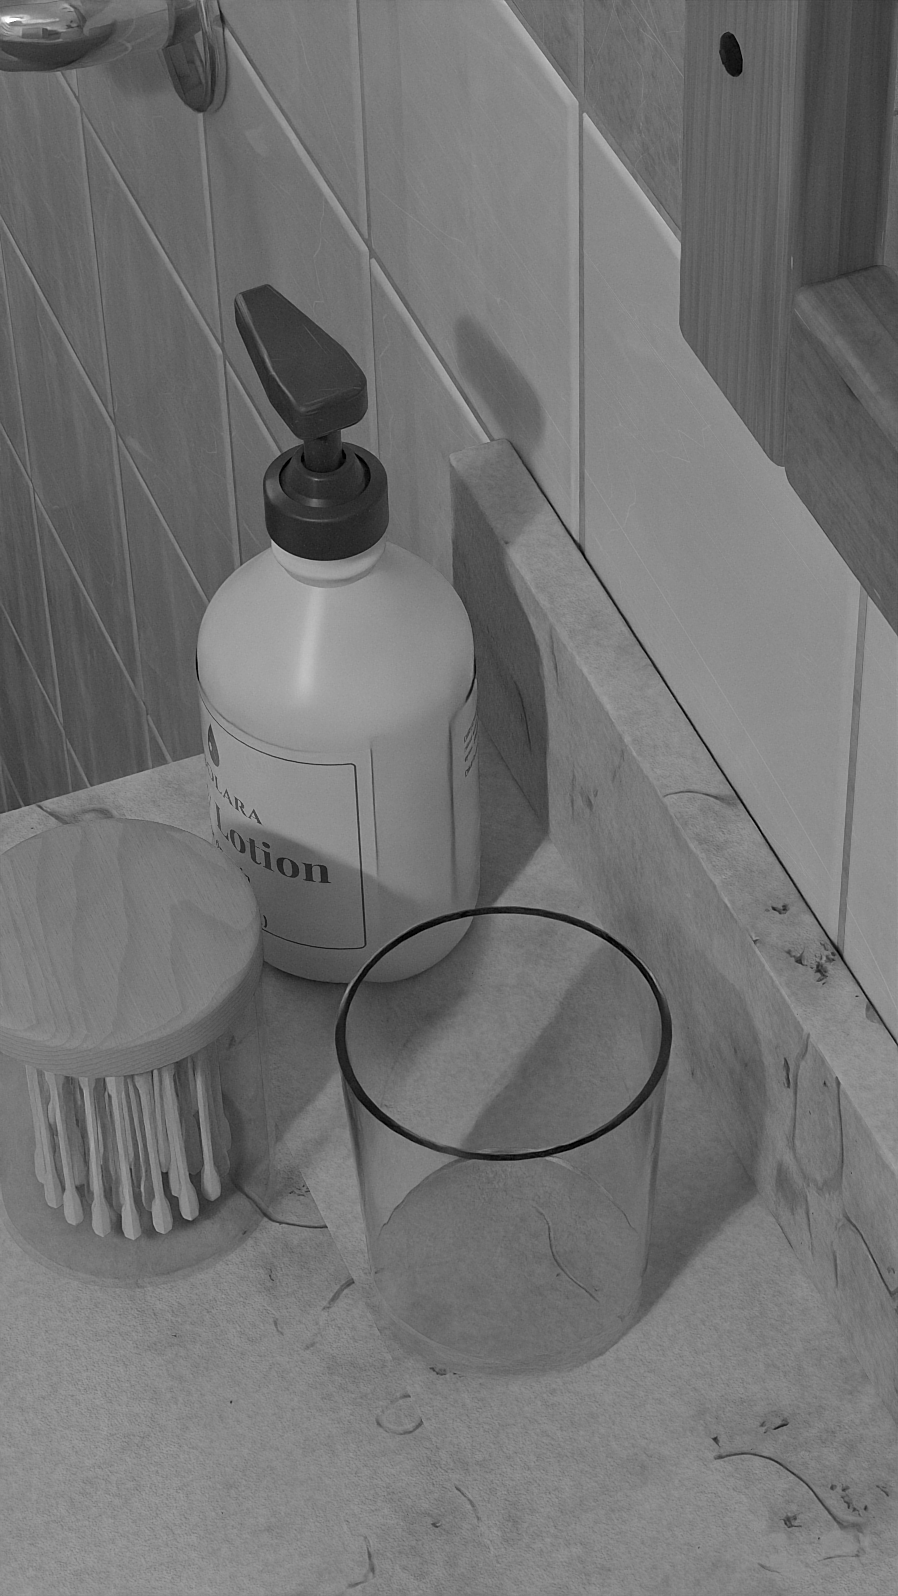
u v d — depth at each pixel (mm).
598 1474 964
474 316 1098
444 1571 947
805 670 932
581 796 1067
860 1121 930
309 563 995
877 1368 971
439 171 1089
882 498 797
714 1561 947
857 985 957
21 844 982
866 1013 951
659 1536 952
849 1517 954
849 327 801
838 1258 975
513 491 1082
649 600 1026
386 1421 977
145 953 956
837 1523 953
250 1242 1015
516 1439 972
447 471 1167
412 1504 960
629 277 968
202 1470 968
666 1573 945
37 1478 968
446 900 1065
